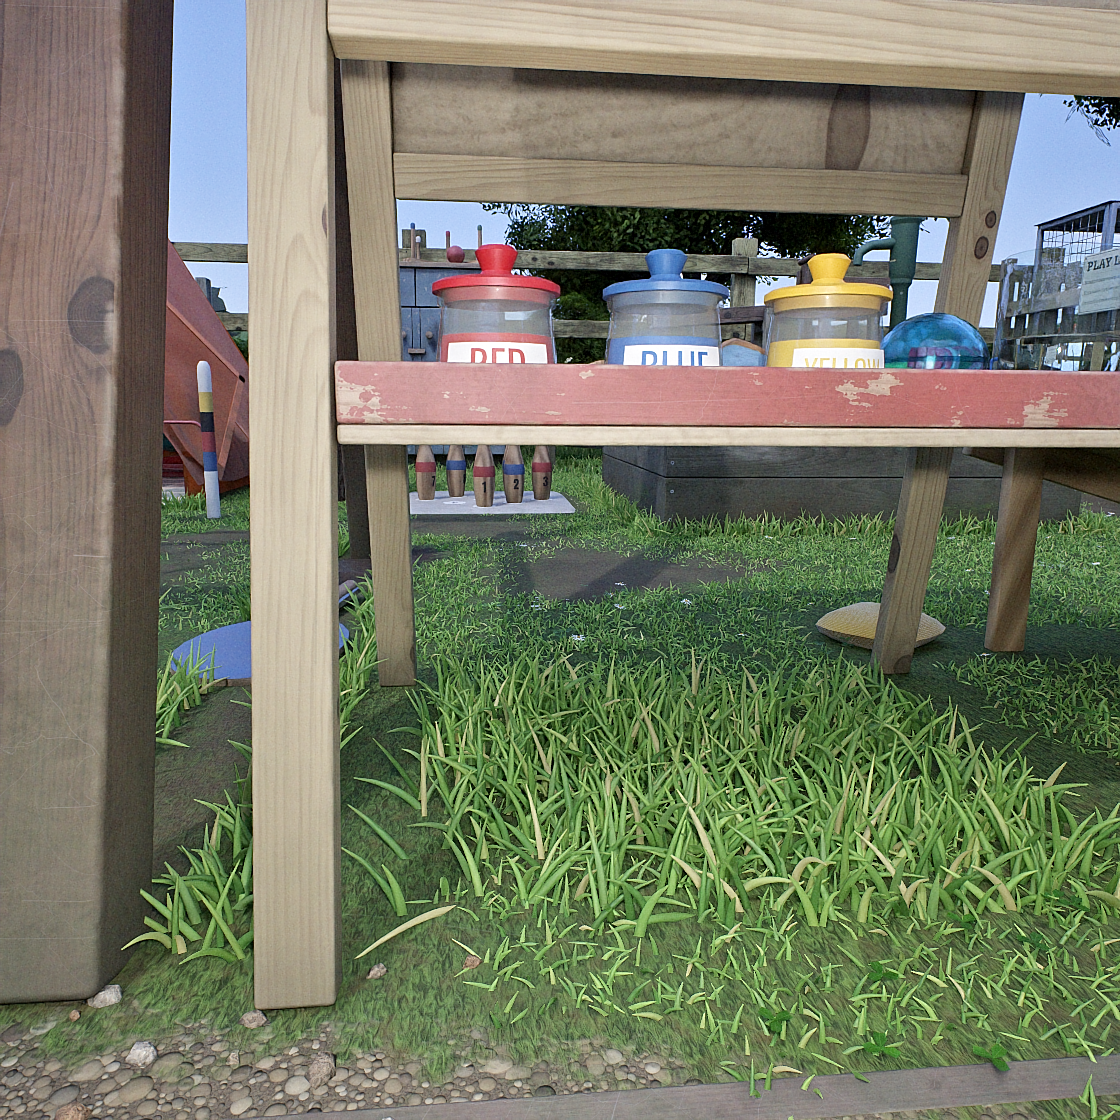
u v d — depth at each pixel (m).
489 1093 0.345
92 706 0.399
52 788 0.394
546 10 0.399
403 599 0.811
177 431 2.322
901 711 0.719
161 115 0.479
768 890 0.493
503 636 1.036
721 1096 0.344
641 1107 0.338
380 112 0.658
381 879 0.469
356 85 0.649
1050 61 0.425
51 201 0.418
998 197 0.727
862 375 0.414
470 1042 0.373
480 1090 0.347
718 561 1.561
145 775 0.448
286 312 0.387
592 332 4.287
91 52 0.427
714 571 1.464
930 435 0.423
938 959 0.432
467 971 0.420
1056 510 1.996
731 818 0.548
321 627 0.388
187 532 1.846
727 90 0.686
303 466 0.387
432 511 2.230
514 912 0.459
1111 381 0.427
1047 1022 0.388
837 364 0.442
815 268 0.462
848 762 0.623
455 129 0.678
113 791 0.409
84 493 0.407
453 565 1.480
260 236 0.386
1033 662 0.921
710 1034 0.379
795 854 0.523
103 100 0.425
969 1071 0.358
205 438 2.062
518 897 0.483
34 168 0.419
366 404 0.392
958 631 1.078
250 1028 0.380
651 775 0.564
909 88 0.699
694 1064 0.361
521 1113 0.335
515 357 0.426
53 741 0.396
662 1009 0.394
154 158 0.468
